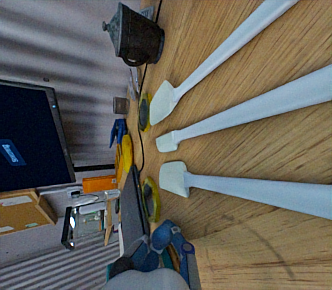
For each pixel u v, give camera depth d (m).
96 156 0.844
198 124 0.144
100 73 0.510
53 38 0.399
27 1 0.333
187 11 0.177
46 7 0.351
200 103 0.154
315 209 0.067
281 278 0.085
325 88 0.065
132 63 0.221
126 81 0.562
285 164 0.084
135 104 0.430
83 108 0.579
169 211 0.222
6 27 0.352
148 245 0.140
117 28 0.206
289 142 0.082
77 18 0.384
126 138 0.461
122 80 0.554
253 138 0.101
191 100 0.169
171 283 0.082
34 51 0.403
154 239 0.138
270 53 0.091
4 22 0.348
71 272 1.933
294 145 0.080
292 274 0.081
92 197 1.260
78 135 0.673
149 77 0.311
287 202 0.077
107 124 0.680
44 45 0.394
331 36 0.067
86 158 0.819
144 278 0.085
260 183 0.090
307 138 0.075
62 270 1.920
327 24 0.068
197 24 0.159
